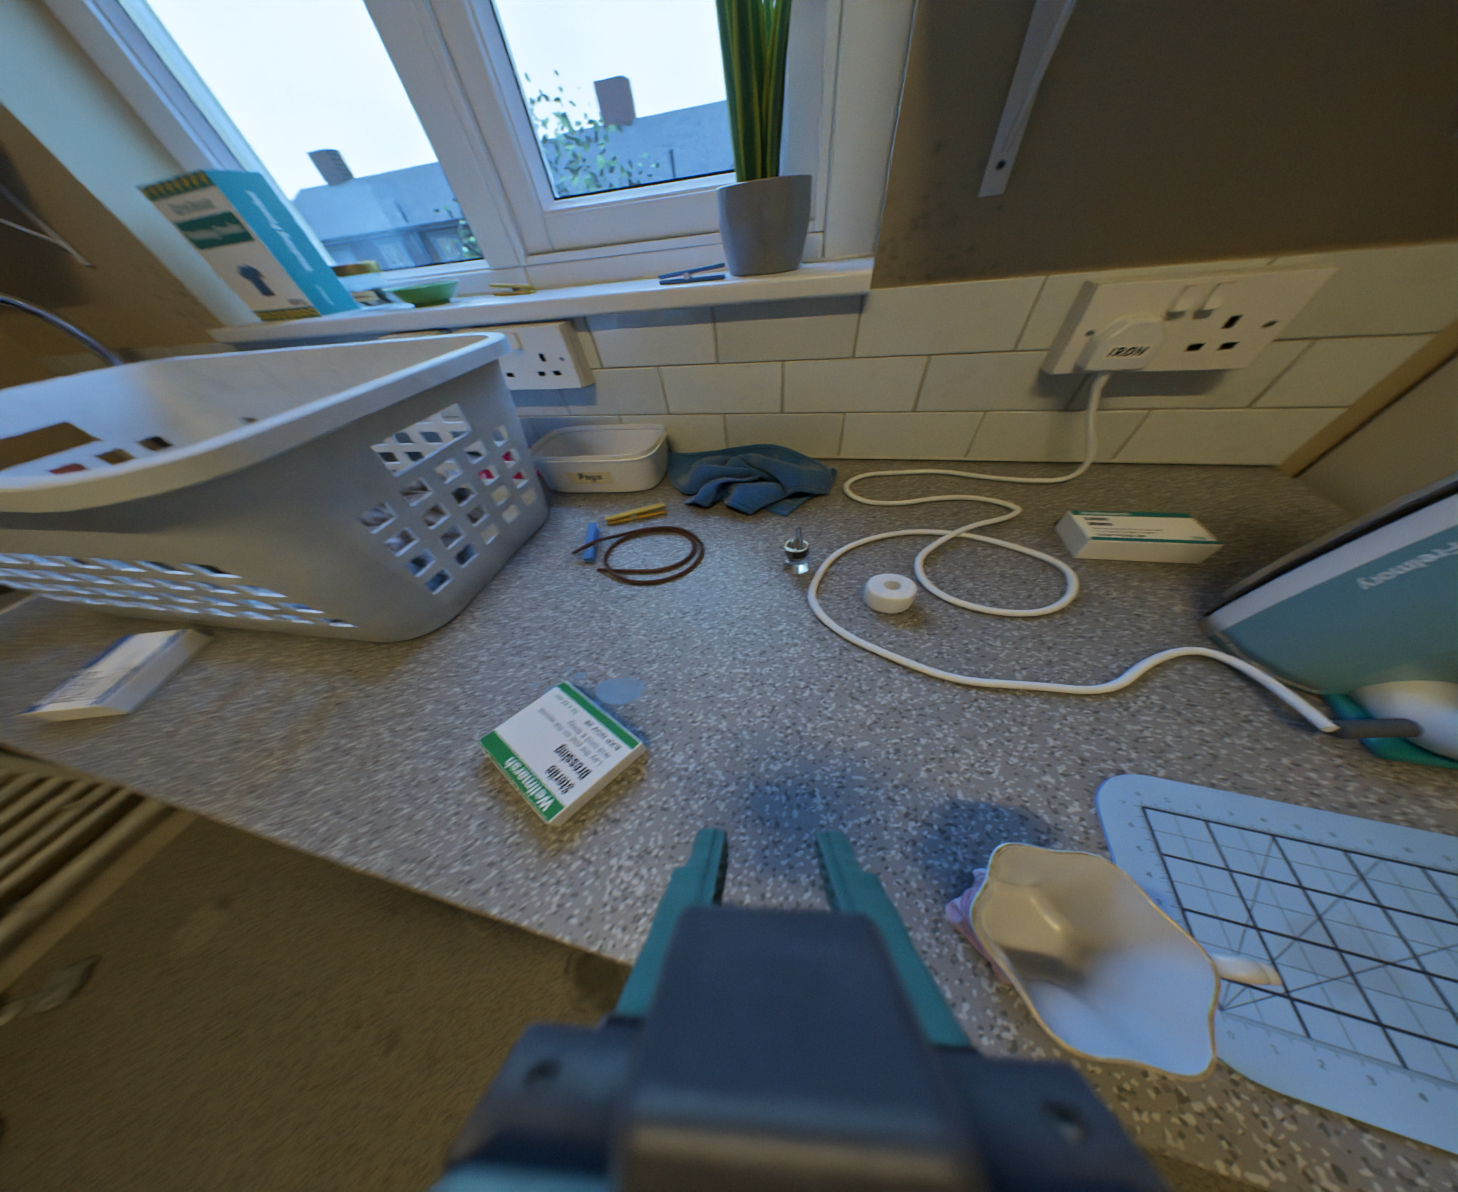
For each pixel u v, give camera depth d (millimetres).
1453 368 352
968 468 521
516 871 229
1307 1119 146
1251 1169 140
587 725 275
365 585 306
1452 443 346
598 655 343
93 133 499
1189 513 411
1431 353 361
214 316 616
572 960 794
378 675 350
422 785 272
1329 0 246
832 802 240
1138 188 321
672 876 129
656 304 443
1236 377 401
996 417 481
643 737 283
